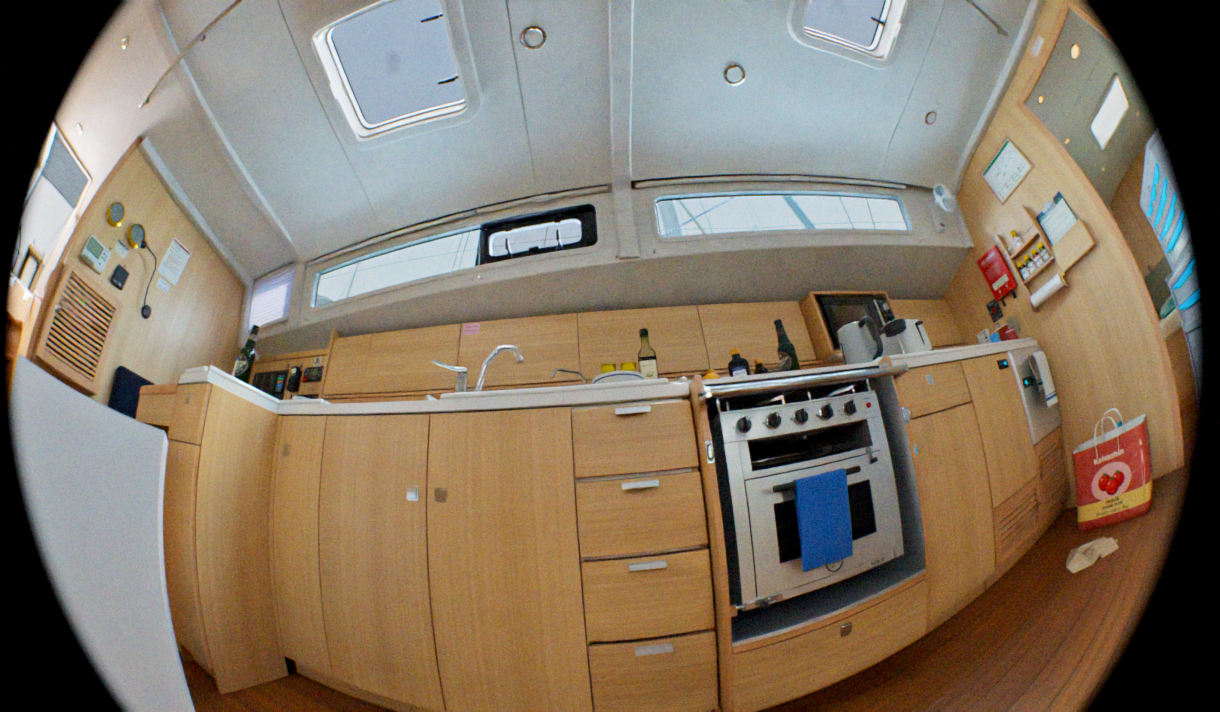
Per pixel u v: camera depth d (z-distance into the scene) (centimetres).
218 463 54.2
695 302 157.2
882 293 144.8
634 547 70.0
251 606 49.0
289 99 77.9
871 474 72.8
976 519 63.4
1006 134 77.2
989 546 58.5
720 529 66.5
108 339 43.6
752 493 73.2
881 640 50.9
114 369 50.7
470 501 74.2
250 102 69.6
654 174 137.3
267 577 59.8
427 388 138.1
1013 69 49.5
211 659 25.6
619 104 111.5
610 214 140.0
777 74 99.1
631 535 71.1
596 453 78.7
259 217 119.3
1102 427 37.7
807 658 52.3
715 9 78.5
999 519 61.7
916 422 78.3
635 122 120.2
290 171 106.0
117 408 48.9
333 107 87.1
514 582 66.8
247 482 63.6
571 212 146.6
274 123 83.4
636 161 133.5
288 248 140.0
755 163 133.5
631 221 138.7
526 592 65.9
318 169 110.6
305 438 79.2
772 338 145.0
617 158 130.5
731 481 75.0
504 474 76.8
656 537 70.8
